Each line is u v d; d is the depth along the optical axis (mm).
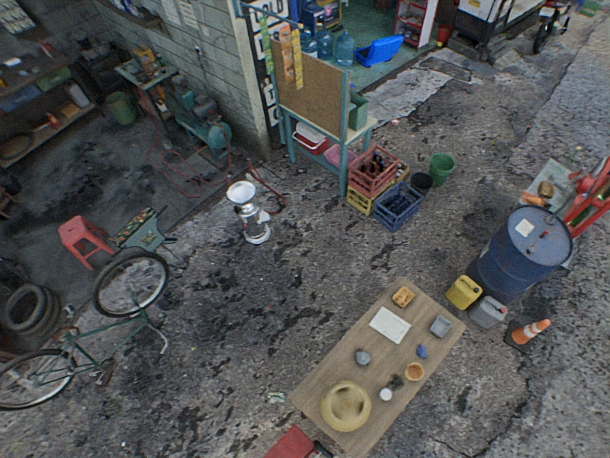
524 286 2494
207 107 2923
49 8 3051
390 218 3186
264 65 2654
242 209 2699
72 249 2685
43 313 2604
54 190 3384
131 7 2544
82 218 2715
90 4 3265
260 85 2789
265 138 3248
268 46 2140
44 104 3559
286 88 2553
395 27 4399
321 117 2558
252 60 2444
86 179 3443
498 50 4407
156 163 3526
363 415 1401
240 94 2774
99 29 3486
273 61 2384
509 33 4978
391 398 1714
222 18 2093
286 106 2752
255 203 2741
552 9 3988
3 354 2401
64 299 2868
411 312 1898
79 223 2677
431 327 1847
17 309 2700
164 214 3252
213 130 3016
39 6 2994
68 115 3589
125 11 2635
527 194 2512
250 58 2416
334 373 1756
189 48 2702
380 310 1888
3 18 2807
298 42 1941
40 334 2658
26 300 2775
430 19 4138
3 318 2520
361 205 3327
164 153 3587
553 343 2834
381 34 4709
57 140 3715
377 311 1894
